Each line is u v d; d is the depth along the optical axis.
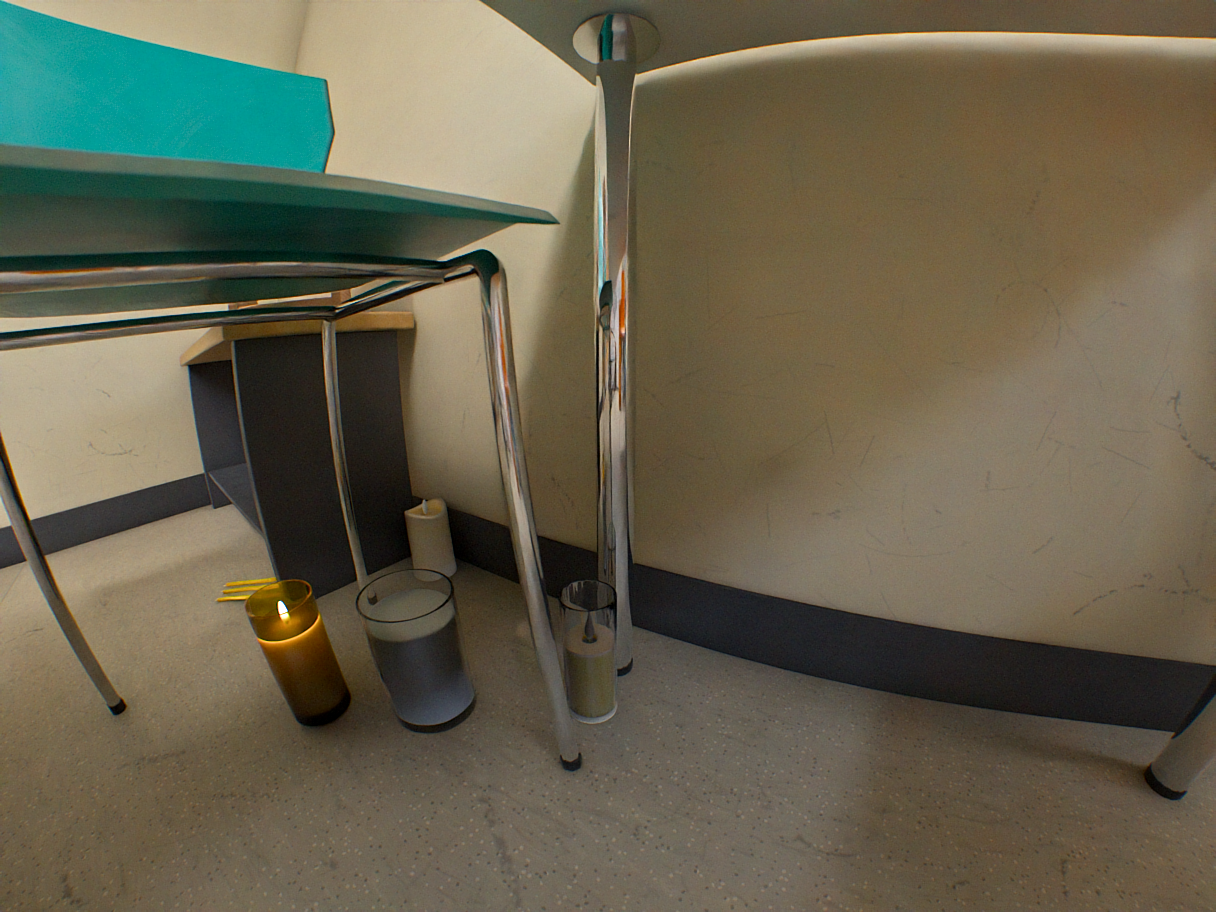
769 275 0.384
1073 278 0.234
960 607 0.350
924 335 0.324
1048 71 0.185
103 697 0.243
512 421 0.255
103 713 0.246
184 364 0.733
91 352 0.575
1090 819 0.178
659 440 0.489
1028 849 0.179
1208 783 0.149
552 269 0.507
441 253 0.298
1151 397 0.213
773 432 0.421
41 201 0.058
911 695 0.386
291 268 0.173
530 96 0.458
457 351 0.627
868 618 0.400
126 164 0.063
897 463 0.363
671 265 0.431
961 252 0.286
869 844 0.232
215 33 0.570
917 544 0.366
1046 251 0.242
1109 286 0.216
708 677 0.461
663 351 0.461
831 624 0.423
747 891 0.214
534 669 0.474
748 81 0.332
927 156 0.275
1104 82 0.162
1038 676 0.303
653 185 0.416
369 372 0.619
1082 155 0.196
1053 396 0.269
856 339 0.358
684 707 0.416
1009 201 0.248
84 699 0.250
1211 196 0.140
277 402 0.490
